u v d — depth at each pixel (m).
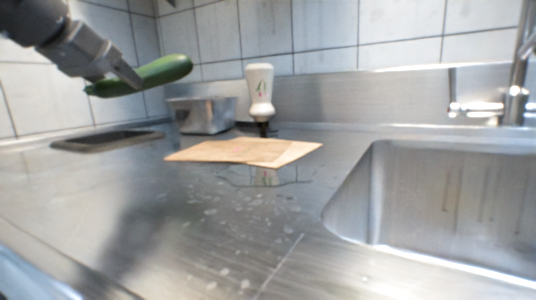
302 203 0.267
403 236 0.576
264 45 0.838
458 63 0.597
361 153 0.440
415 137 0.542
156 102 1.075
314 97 0.772
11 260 0.181
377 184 0.563
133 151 0.544
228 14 0.876
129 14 0.953
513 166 0.453
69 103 0.807
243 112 0.912
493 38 0.566
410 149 0.527
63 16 0.351
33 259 0.175
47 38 0.354
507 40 0.556
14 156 0.554
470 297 0.144
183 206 0.274
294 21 0.771
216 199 0.287
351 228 0.396
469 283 0.153
